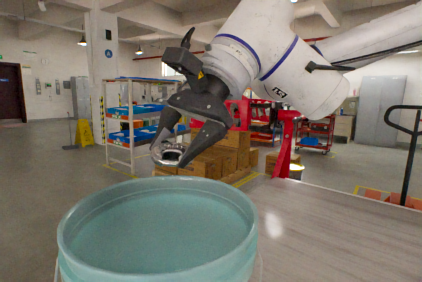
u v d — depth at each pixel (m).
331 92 0.406
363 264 0.672
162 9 6.427
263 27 0.378
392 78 5.778
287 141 1.951
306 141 5.282
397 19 0.543
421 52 5.727
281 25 0.393
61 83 9.548
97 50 5.090
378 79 5.947
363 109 6.221
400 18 0.543
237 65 0.362
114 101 5.546
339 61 0.529
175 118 0.402
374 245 0.760
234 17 0.389
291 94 0.423
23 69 8.512
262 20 0.379
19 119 8.752
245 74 0.373
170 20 6.696
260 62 0.388
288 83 0.410
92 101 5.511
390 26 0.540
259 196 1.103
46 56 9.022
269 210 0.972
